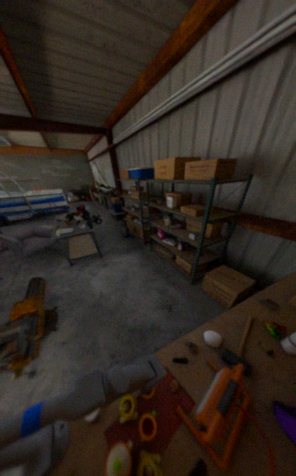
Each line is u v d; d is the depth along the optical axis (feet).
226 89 4.782
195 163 4.484
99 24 5.005
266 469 1.330
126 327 5.030
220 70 3.991
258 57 3.856
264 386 1.830
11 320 4.138
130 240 11.541
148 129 9.066
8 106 10.676
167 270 7.798
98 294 6.492
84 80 7.772
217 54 4.674
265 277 5.953
